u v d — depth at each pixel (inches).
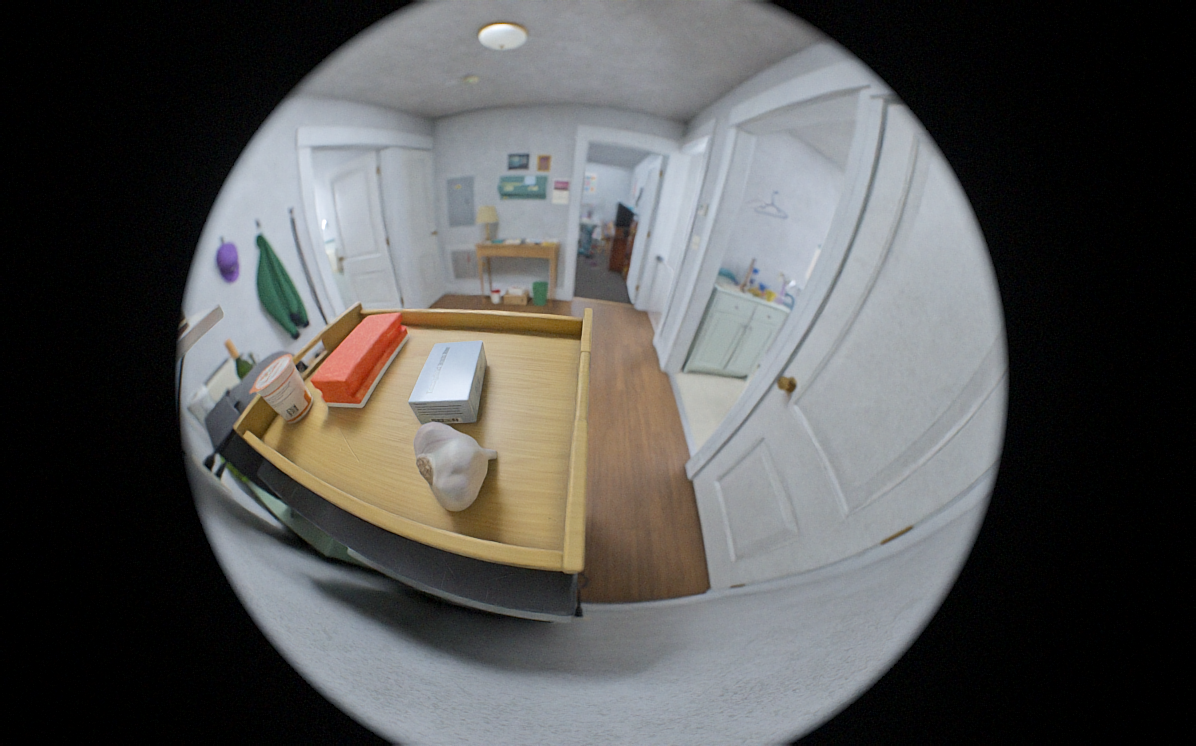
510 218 94.90
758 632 7.51
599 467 55.78
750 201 52.10
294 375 5.85
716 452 46.11
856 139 8.57
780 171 46.33
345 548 10.78
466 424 8.37
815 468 21.48
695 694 3.21
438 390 7.65
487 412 8.95
